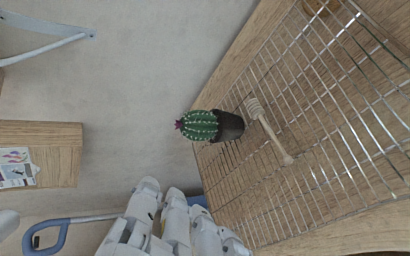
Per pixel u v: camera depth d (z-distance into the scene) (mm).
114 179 936
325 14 284
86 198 1038
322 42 275
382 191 232
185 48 472
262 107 353
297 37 310
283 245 341
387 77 216
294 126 331
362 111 238
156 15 397
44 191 874
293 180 330
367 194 244
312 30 288
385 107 232
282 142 348
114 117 603
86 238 1121
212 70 545
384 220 231
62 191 914
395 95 225
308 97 312
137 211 104
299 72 325
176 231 108
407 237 219
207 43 475
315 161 301
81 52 420
